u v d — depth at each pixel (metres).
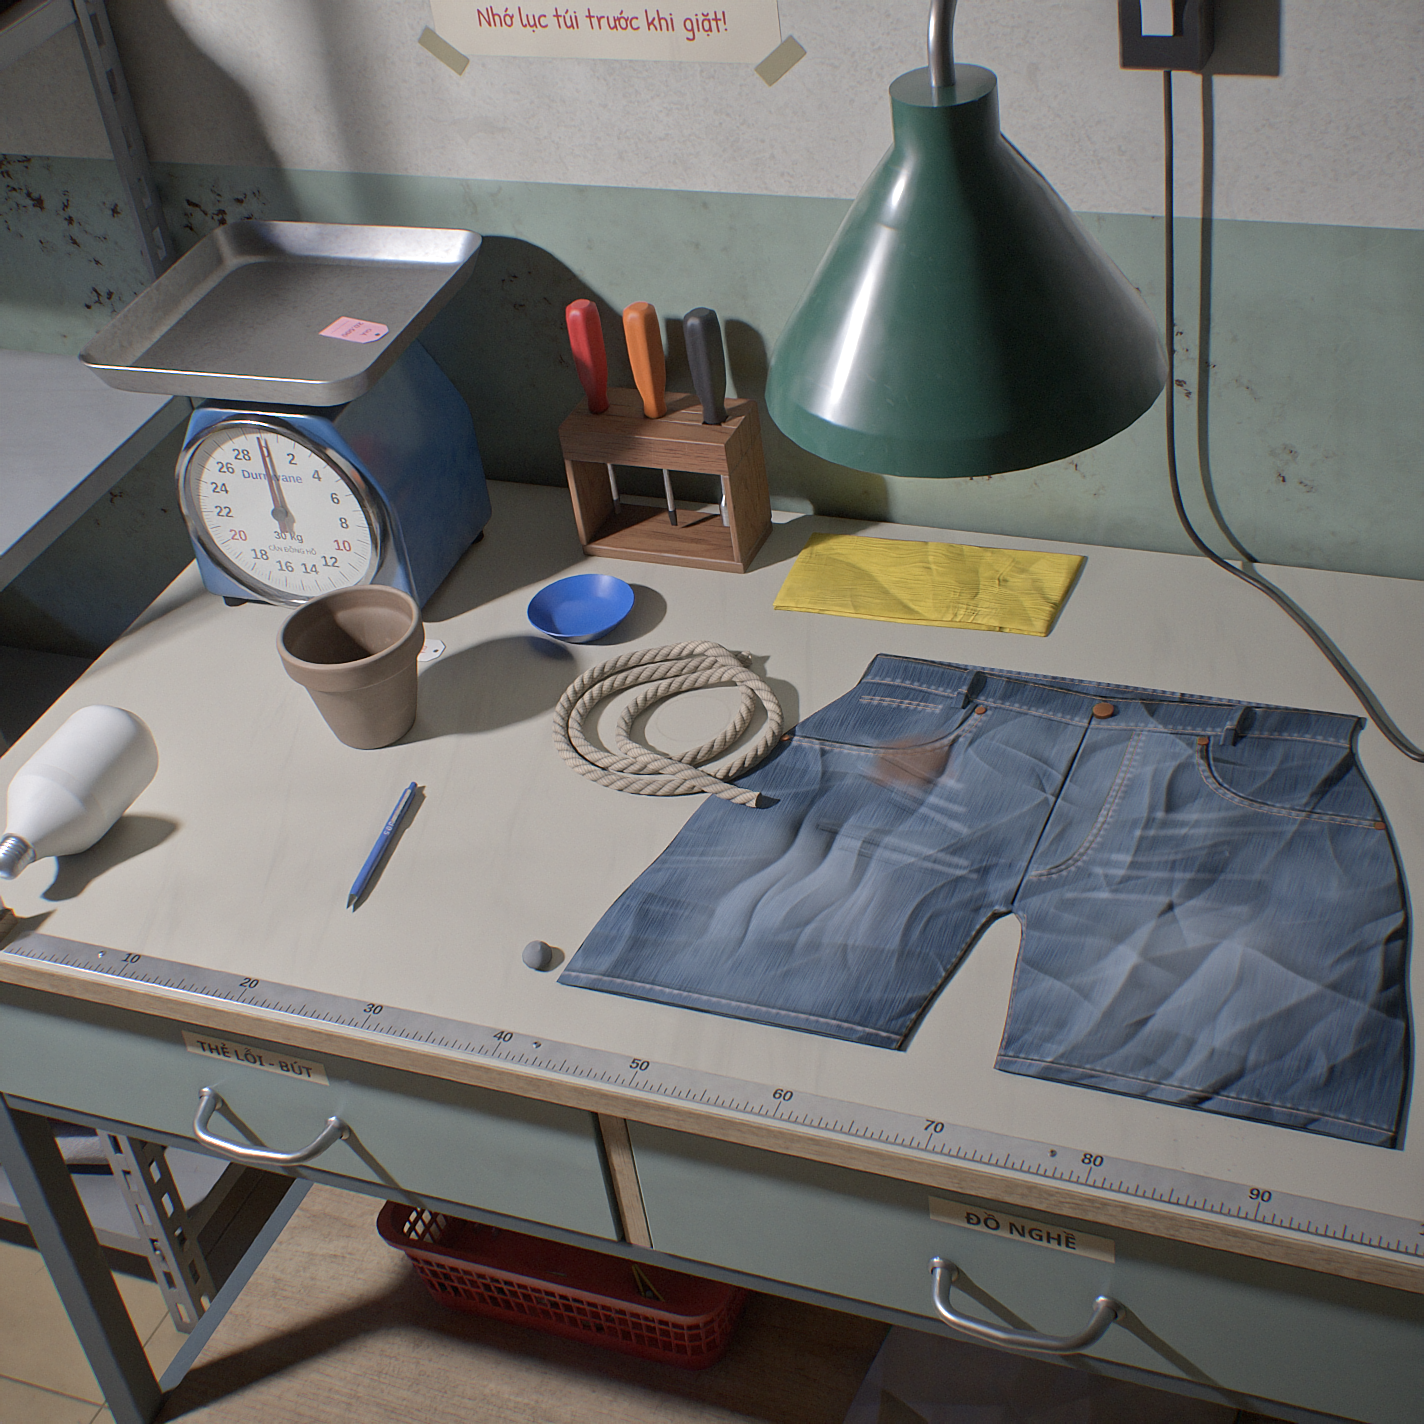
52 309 2.267
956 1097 1.479
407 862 1.739
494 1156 1.665
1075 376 1.229
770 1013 1.553
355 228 2.016
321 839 1.774
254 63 2.002
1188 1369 1.508
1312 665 1.787
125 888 1.758
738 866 1.679
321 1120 1.723
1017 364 1.220
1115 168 1.754
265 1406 2.141
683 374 2.022
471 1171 1.687
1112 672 1.812
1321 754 1.693
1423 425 1.781
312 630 1.864
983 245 1.215
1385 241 1.707
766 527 2.023
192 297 2.002
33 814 1.745
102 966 1.687
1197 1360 1.499
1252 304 1.777
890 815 1.703
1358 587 1.859
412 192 2.019
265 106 2.025
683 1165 1.586
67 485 2.062
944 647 1.867
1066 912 1.597
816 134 1.835
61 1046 1.801
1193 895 1.593
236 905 1.725
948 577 1.940
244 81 2.018
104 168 2.136
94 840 1.777
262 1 1.962
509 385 2.103
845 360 1.248
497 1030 1.580
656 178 1.915
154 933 1.711
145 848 1.794
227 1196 2.580
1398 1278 1.342
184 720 1.924
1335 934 1.546
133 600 2.473
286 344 1.914
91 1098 1.829
